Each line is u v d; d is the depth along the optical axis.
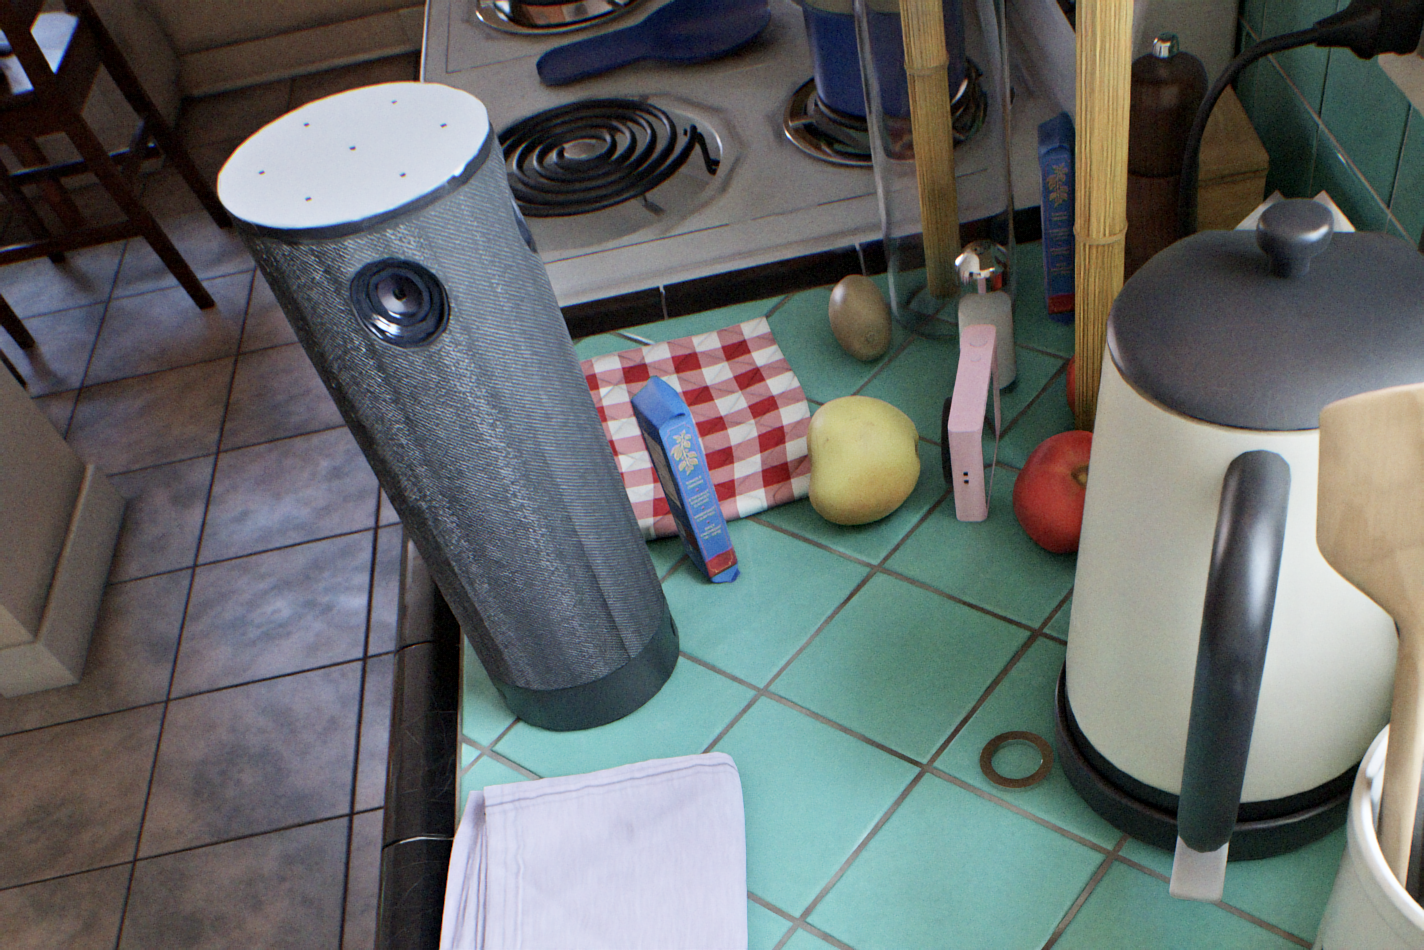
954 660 0.674
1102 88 0.566
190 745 2.023
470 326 0.490
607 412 0.815
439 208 0.456
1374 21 0.606
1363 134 0.706
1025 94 1.002
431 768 0.668
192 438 2.492
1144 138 0.671
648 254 0.936
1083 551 0.524
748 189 0.971
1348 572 0.333
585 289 0.920
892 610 0.700
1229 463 0.425
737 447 0.781
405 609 0.738
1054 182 0.748
